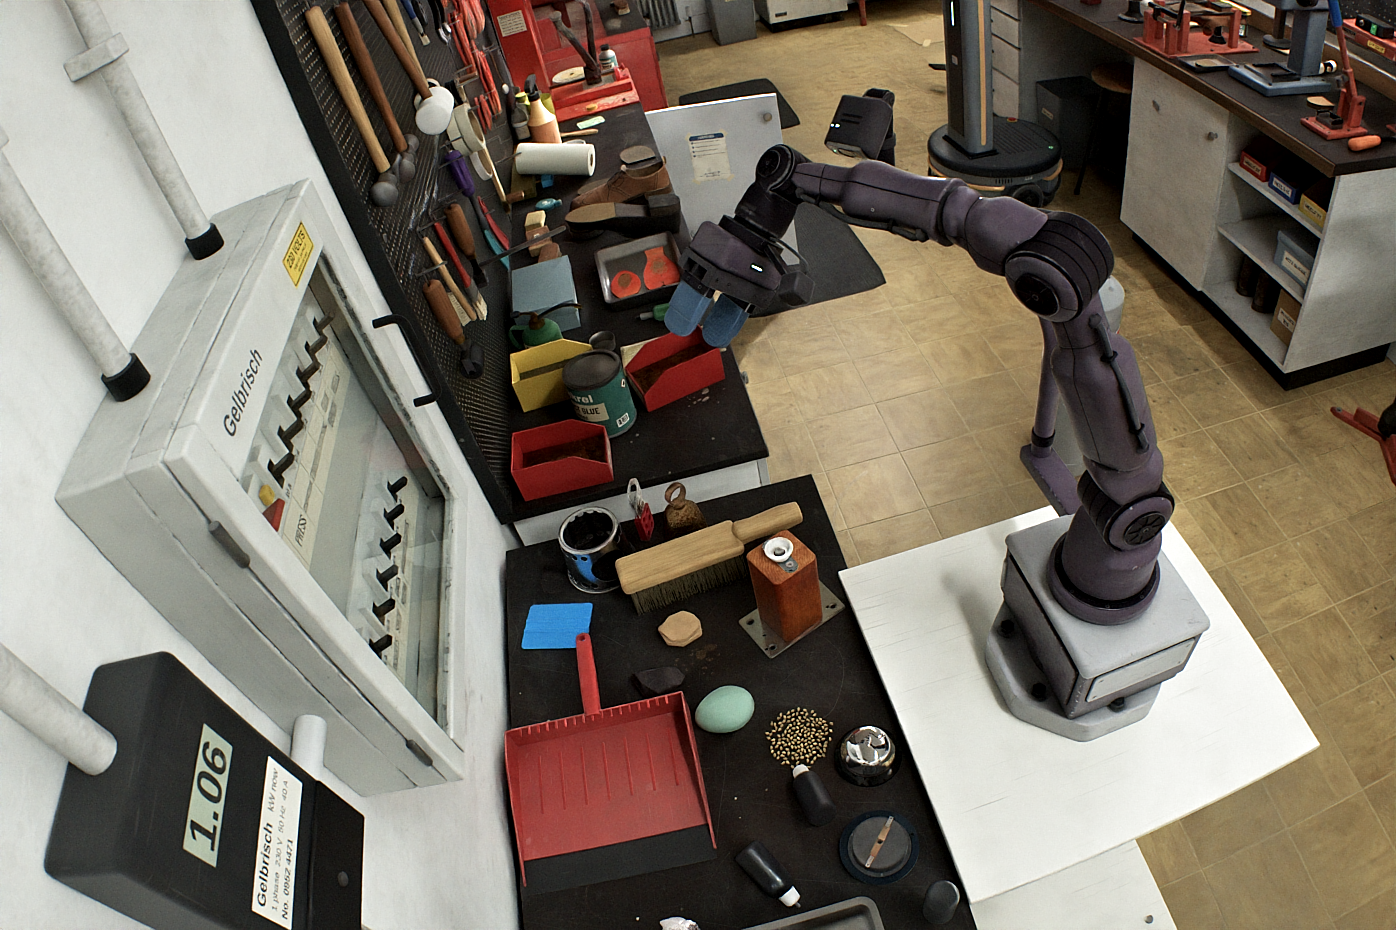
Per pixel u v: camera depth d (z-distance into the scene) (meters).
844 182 0.716
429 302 1.193
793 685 1.090
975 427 2.515
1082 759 0.905
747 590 1.214
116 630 0.428
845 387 2.756
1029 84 3.473
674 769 1.031
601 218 1.909
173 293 0.545
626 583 1.181
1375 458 2.077
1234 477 2.166
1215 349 2.545
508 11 2.517
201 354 0.464
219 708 0.424
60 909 0.312
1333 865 1.376
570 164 2.278
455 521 0.854
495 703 1.137
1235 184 2.316
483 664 1.133
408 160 1.134
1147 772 0.871
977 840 0.869
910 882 0.874
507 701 1.195
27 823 0.312
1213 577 1.962
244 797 0.420
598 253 1.930
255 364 0.494
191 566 0.449
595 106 2.704
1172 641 0.807
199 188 0.635
